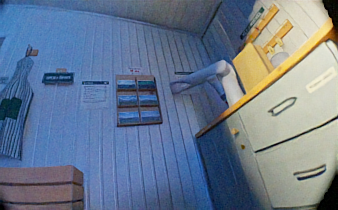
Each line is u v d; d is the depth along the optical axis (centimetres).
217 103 152.5
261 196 67.2
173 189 106.6
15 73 115.0
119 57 151.8
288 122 56.4
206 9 169.9
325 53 42.5
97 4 166.2
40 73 125.0
